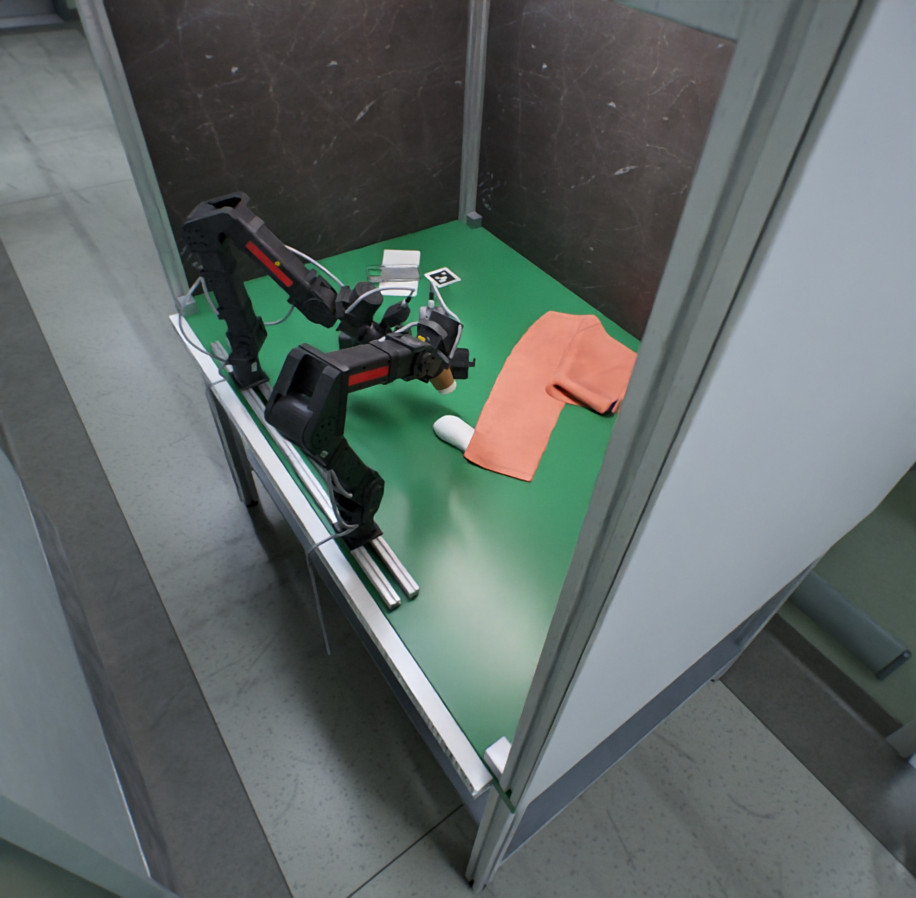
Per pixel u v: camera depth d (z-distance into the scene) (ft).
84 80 16.550
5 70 16.705
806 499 2.294
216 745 5.576
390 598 3.544
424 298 5.726
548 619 3.584
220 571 6.776
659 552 1.482
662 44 4.227
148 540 6.991
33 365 8.851
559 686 1.960
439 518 4.030
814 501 2.440
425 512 4.057
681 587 1.906
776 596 5.072
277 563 6.885
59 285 10.200
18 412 8.213
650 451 1.189
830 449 1.972
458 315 5.575
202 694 5.875
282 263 3.930
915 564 5.011
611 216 5.183
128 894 3.964
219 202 3.901
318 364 2.775
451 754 3.152
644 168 4.733
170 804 5.241
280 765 5.493
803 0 0.720
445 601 3.625
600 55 4.662
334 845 5.107
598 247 5.439
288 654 6.186
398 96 5.523
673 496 1.269
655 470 1.199
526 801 2.826
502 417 4.692
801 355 1.201
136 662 6.045
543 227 5.918
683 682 5.419
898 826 5.438
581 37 4.737
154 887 4.142
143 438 8.029
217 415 6.295
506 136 5.845
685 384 1.053
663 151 4.542
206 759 5.493
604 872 5.084
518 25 5.198
